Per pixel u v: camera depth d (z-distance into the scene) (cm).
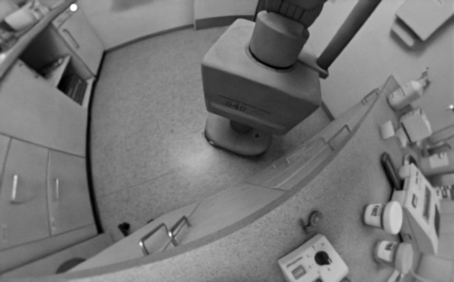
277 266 11.2
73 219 26.8
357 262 11.4
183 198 78.9
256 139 87.9
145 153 86.4
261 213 16.5
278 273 10.6
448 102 32.9
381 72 76.9
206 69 33.0
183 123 107.3
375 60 78.4
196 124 109.8
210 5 148.5
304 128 131.5
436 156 22.2
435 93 40.6
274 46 29.2
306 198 17.5
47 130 29.9
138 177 75.6
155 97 111.7
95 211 48.4
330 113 143.1
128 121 93.5
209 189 87.3
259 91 35.3
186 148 98.2
